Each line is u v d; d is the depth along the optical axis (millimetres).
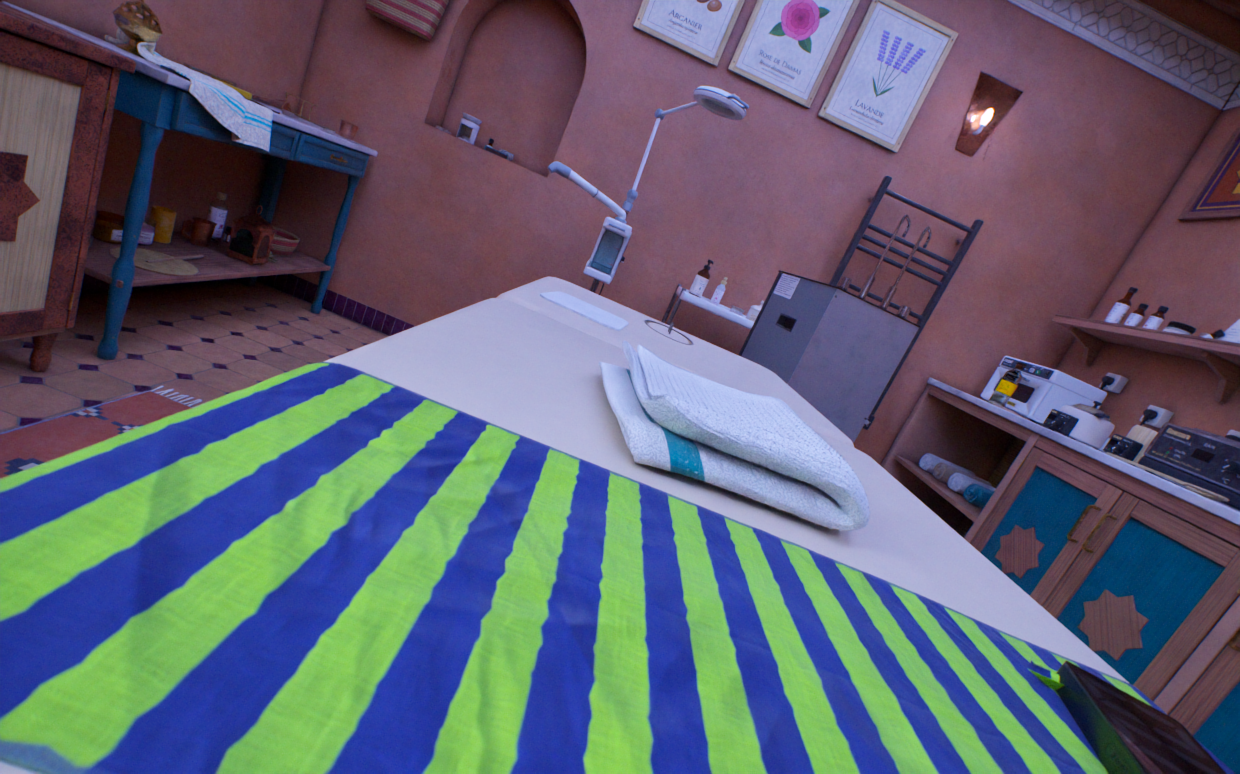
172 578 177
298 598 190
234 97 1609
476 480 314
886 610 379
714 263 2705
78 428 1288
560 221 2668
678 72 2502
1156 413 2200
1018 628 456
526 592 242
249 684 156
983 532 2127
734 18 2429
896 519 617
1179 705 1359
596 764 178
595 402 557
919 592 439
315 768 143
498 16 2653
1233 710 1270
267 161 2514
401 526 249
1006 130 2539
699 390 609
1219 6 2387
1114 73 2475
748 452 442
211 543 197
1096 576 1674
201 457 236
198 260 1948
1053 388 2378
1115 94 2495
